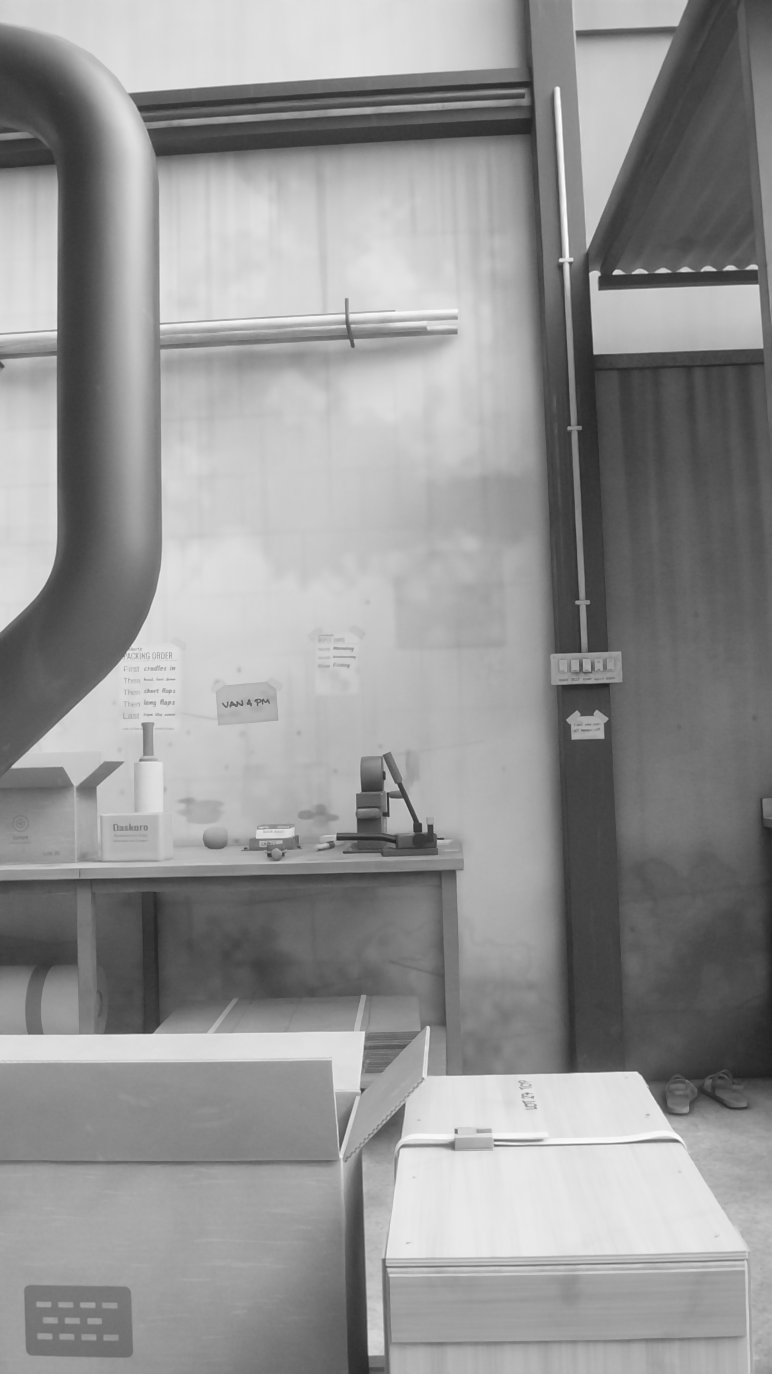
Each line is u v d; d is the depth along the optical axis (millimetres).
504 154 3807
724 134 2711
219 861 3043
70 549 285
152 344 295
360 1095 1590
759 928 3587
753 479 3686
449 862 2911
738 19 1936
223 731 3722
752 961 3581
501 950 3626
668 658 3661
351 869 2923
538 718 3670
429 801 3670
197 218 3849
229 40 3889
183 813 3710
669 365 3715
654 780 3637
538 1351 985
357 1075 1629
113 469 285
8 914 3718
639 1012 3589
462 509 3730
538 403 3741
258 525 3763
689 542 3683
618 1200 1111
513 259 3780
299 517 3757
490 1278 988
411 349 3777
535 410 3740
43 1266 1327
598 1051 3442
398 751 3687
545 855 3639
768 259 1861
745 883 3599
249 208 3841
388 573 3729
